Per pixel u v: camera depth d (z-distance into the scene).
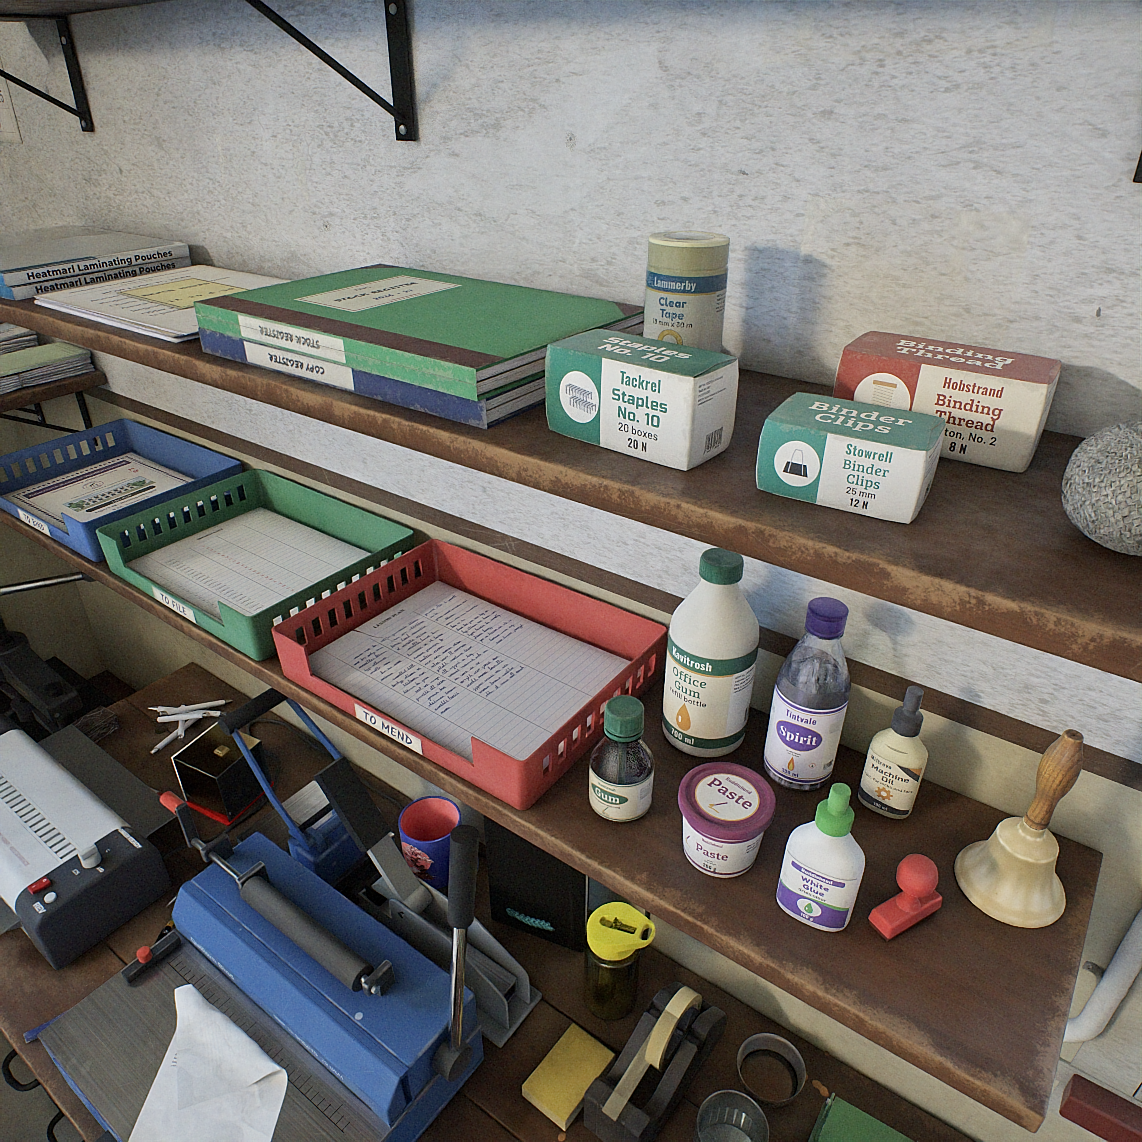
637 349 0.520
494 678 0.853
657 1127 0.897
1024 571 0.401
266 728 1.501
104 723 1.467
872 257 0.594
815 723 0.689
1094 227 0.507
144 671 1.889
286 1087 0.873
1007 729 0.683
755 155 0.613
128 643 1.875
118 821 1.172
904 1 0.516
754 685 0.827
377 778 1.394
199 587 1.014
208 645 0.949
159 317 0.804
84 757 1.345
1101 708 0.629
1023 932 0.608
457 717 0.800
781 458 0.462
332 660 0.879
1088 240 0.512
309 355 0.640
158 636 1.743
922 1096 0.930
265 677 0.892
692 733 0.756
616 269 0.724
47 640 1.908
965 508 0.460
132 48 0.992
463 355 0.564
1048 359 0.514
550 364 0.535
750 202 0.630
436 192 0.806
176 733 1.476
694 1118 0.929
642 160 0.667
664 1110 0.899
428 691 0.834
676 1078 0.915
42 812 1.181
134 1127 0.834
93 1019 0.935
